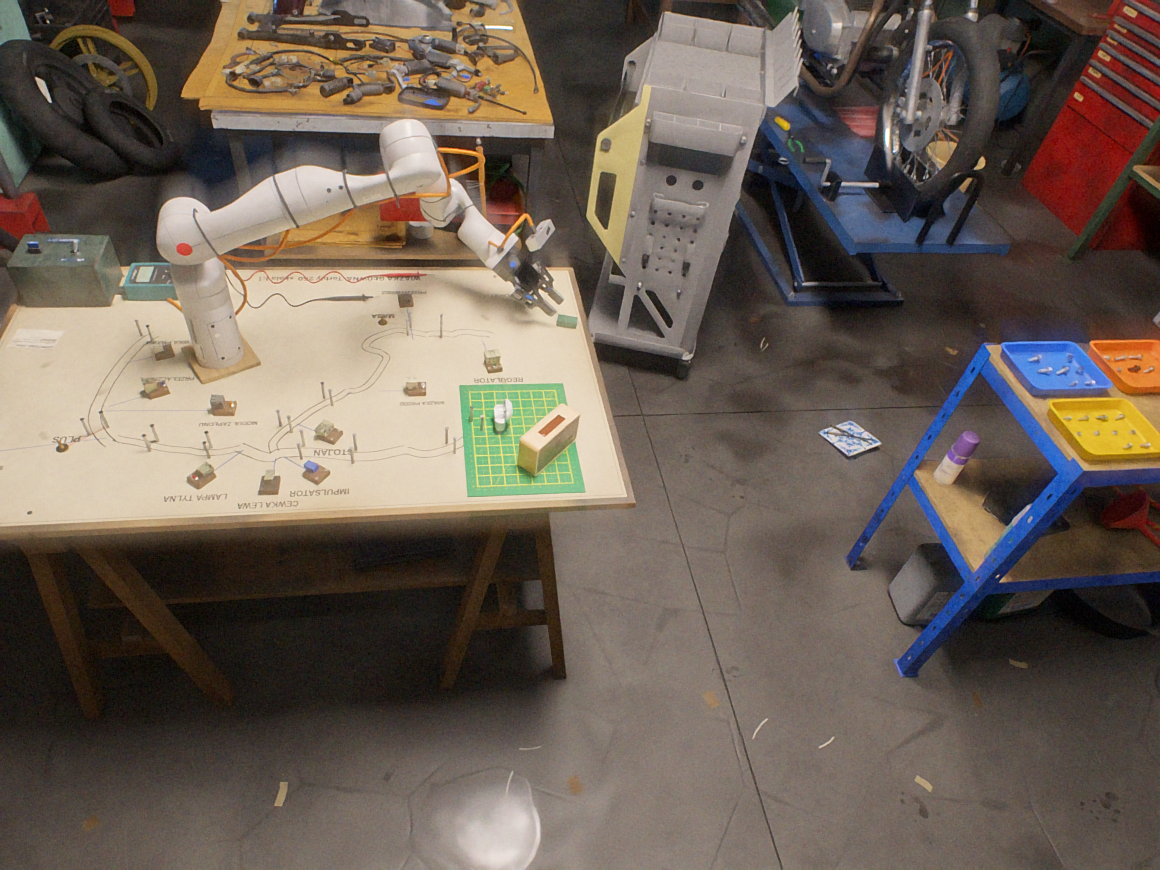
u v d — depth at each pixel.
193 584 1.798
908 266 3.646
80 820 1.715
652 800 1.862
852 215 2.855
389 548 1.906
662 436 2.714
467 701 1.987
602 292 3.056
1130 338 3.410
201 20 4.853
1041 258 3.816
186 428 1.463
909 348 3.204
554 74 4.799
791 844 1.823
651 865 1.763
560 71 4.841
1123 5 3.690
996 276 3.659
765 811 1.869
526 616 1.888
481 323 1.764
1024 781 1.982
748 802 1.880
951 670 2.184
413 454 1.473
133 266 1.719
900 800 1.919
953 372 3.122
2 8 3.263
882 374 3.069
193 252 1.359
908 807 1.909
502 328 1.759
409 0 3.100
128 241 3.198
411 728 1.926
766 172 3.581
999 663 2.214
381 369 1.627
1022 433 2.907
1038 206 4.197
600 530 2.405
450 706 1.974
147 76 3.645
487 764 1.883
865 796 1.917
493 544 1.573
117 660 1.973
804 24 3.318
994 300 3.515
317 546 1.902
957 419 2.926
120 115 3.576
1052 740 2.067
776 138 3.279
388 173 1.343
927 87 2.713
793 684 2.107
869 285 3.422
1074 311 3.516
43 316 1.640
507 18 3.312
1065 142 4.059
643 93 2.225
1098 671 2.227
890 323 3.314
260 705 1.929
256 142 3.864
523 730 1.949
